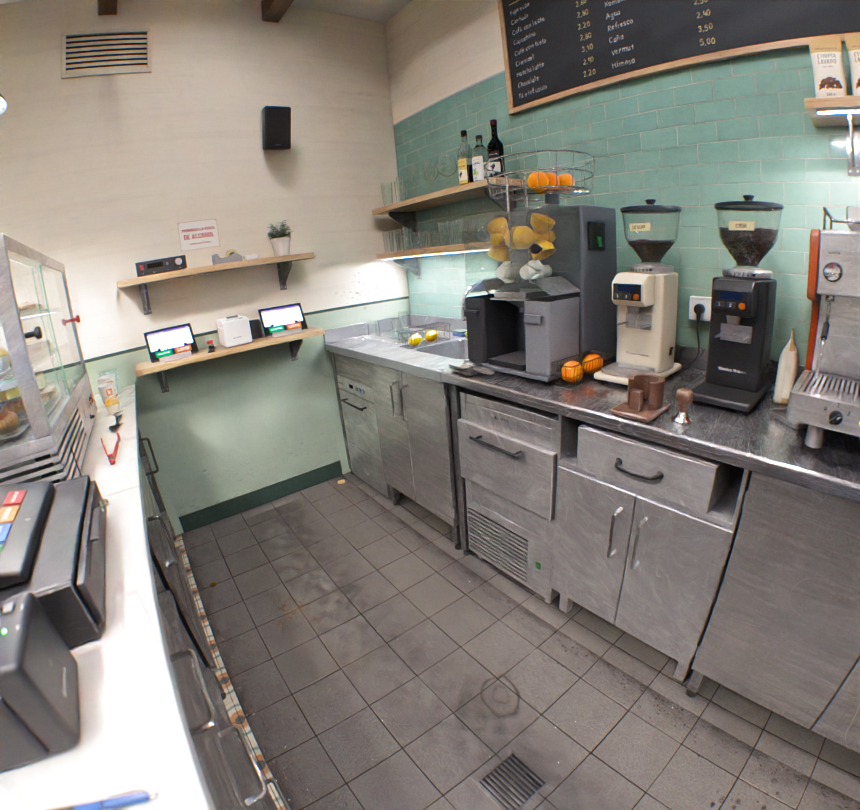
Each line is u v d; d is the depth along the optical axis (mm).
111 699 373
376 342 2491
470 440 1692
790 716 819
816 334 859
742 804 745
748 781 800
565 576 1445
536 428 1425
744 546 897
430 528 2224
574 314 1441
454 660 1418
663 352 1334
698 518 996
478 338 1646
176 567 1368
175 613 988
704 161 1243
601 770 957
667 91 1247
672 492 1038
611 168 1535
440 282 2593
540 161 1786
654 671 1246
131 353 1935
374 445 2443
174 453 2172
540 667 1348
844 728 687
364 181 2507
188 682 630
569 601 1560
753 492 858
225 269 1962
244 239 2166
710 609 1010
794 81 907
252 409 2408
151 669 423
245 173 2074
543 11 1466
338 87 2242
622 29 1255
